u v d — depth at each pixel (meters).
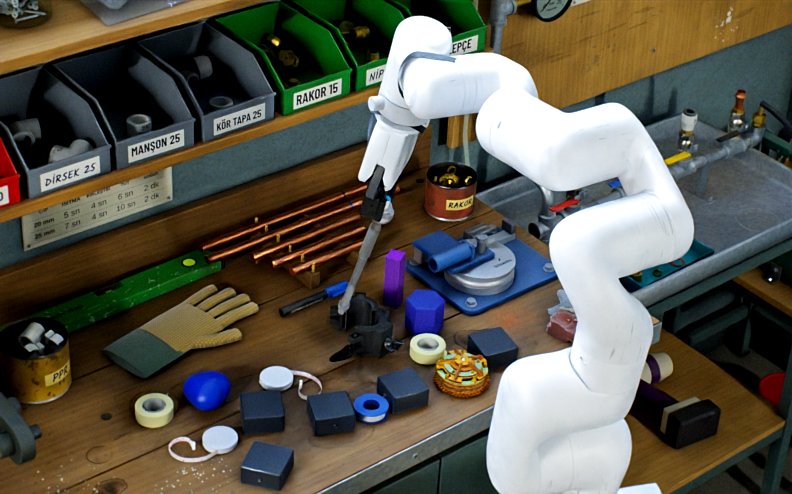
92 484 2.223
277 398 2.358
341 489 2.265
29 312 2.546
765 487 3.569
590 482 1.912
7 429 2.087
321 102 2.506
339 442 2.328
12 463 2.250
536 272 2.715
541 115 1.827
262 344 2.517
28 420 2.331
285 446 2.314
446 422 2.380
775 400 3.737
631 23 3.206
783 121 3.189
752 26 3.487
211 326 2.519
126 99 2.475
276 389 2.416
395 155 2.133
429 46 2.041
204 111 2.456
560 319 2.579
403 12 2.630
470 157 3.125
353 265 2.717
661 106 3.466
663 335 3.701
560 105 3.172
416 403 2.398
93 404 2.370
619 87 3.339
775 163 3.295
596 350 1.785
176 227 2.671
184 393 2.373
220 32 2.504
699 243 3.043
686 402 3.388
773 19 3.528
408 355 2.514
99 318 2.544
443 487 2.465
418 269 2.703
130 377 2.429
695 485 3.321
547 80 3.112
